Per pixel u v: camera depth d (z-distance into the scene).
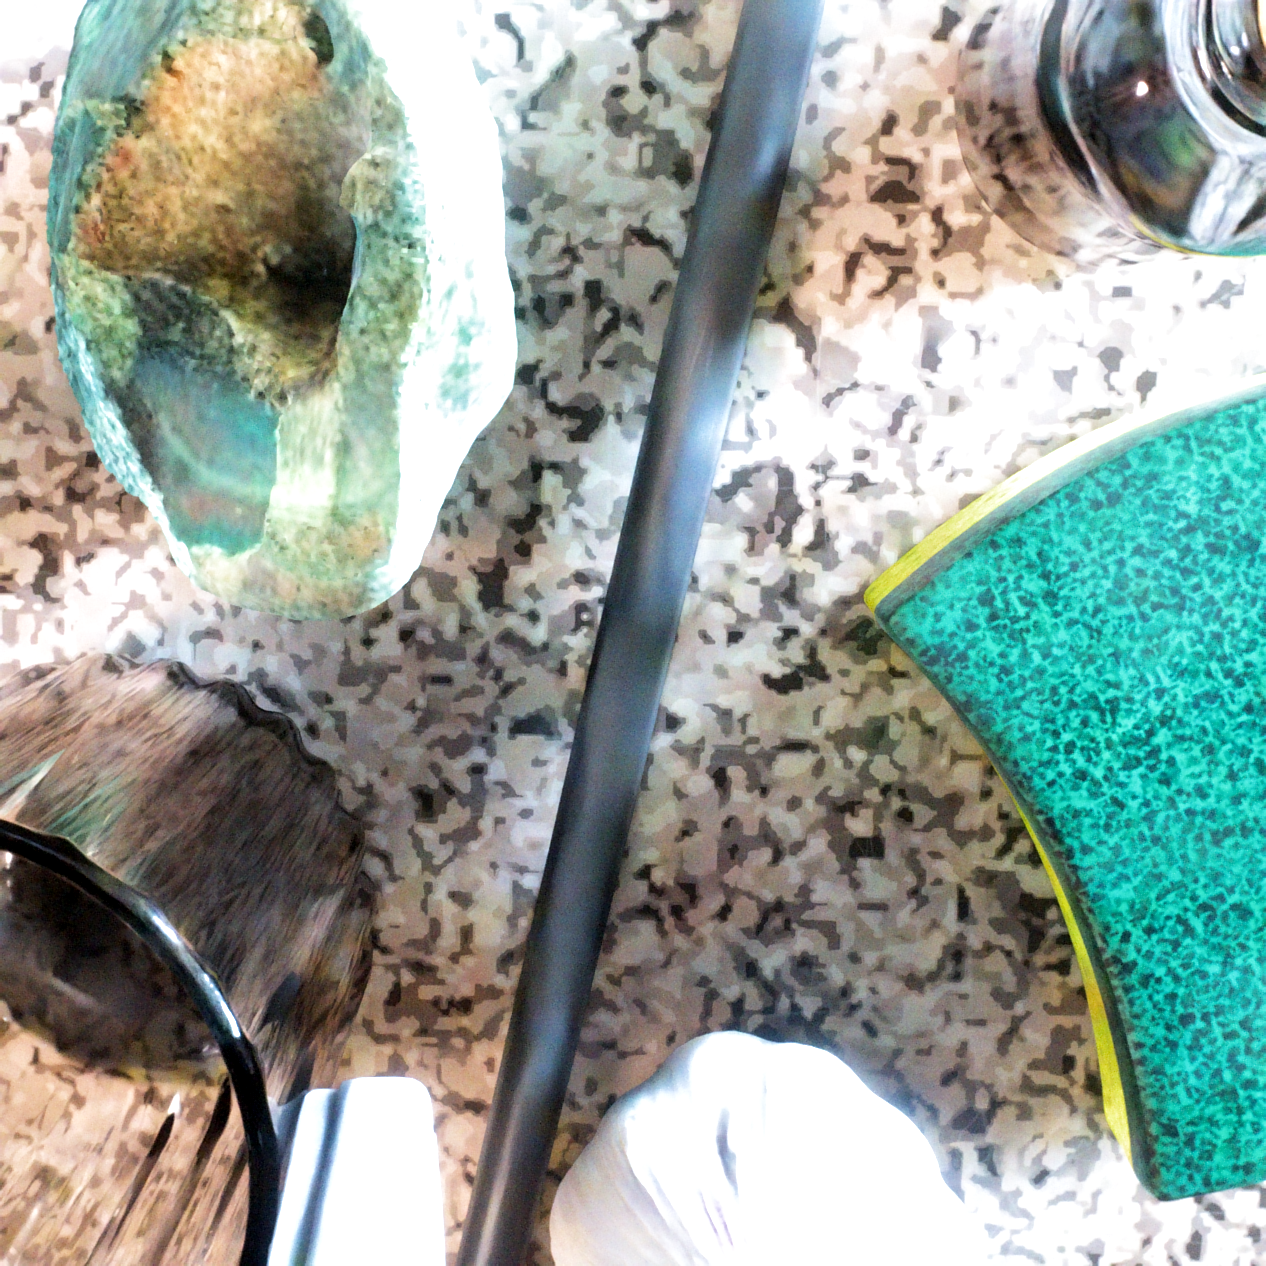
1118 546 0.254
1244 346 0.279
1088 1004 0.288
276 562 0.246
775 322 0.279
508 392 0.255
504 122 0.277
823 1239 0.253
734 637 0.285
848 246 0.278
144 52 0.247
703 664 0.285
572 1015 0.278
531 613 0.285
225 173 0.250
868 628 0.284
